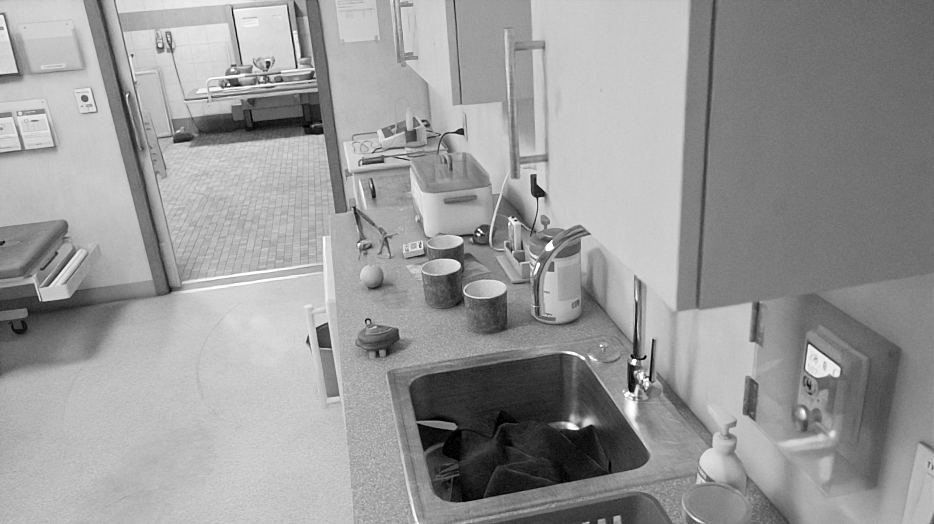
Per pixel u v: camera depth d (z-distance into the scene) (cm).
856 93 52.6
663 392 138.2
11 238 357.9
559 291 163.2
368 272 190.1
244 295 417.9
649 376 129.8
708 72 49.9
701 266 55.4
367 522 111.6
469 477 133.3
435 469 148.8
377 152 349.0
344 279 200.0
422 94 414.5
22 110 376.1
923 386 76.6
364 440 131.1
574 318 167.3
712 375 123.0
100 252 387.0
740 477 99.0
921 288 75.0
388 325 172.6
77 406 318.7
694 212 53.6
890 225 57.3
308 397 312.9
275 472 267.1
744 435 115.1
